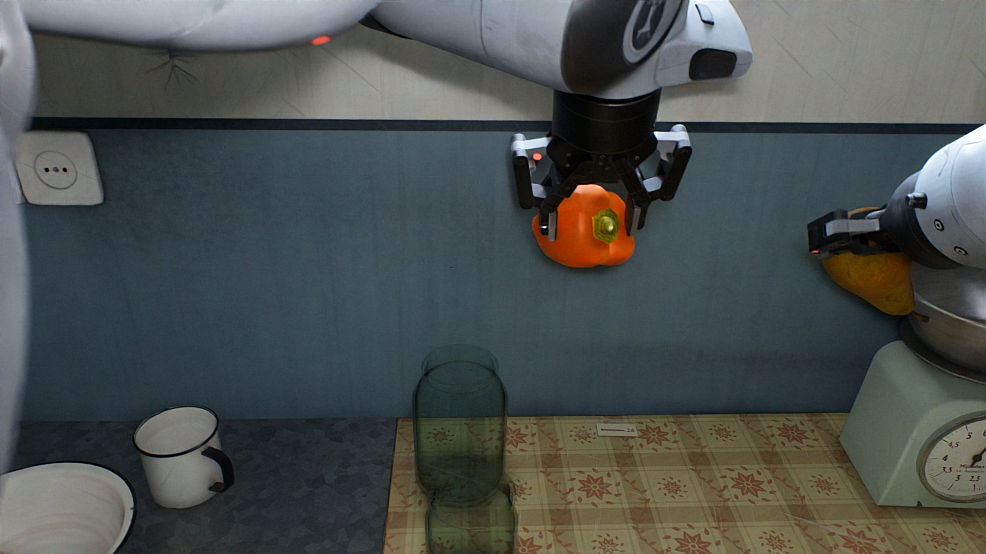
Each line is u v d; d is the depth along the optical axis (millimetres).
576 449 922
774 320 953
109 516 766
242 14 161
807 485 874
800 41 791
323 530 799
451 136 822
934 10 782
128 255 871
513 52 368
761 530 811
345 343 941
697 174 856
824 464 907
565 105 513
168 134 807
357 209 857
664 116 822
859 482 880
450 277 904
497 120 816
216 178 832
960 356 761
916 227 509
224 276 889
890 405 844
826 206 882
